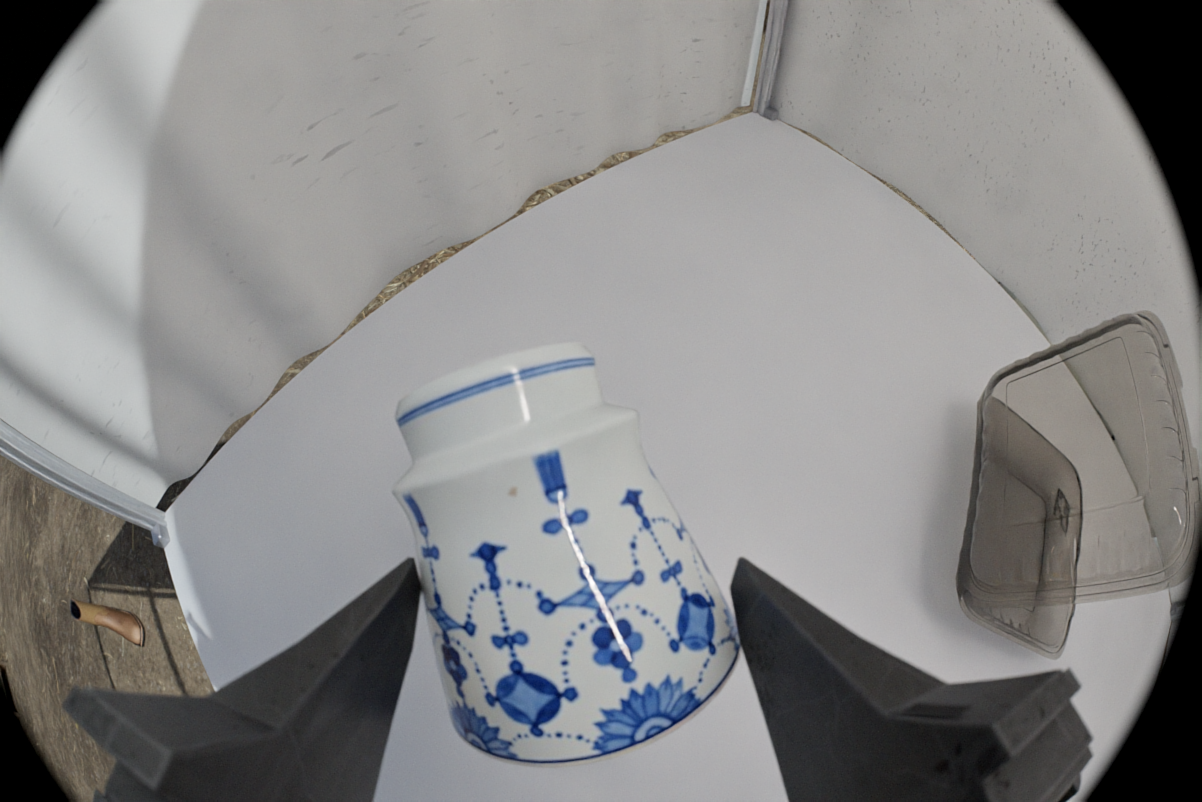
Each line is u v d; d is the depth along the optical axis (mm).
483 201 404
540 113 378
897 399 331
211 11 101
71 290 140
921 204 455
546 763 71
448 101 290
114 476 258
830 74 420
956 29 203
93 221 129
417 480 85
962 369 340
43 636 717
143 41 74
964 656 224
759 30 429
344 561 300
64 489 177
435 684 260
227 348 302
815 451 317
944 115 321
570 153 441
